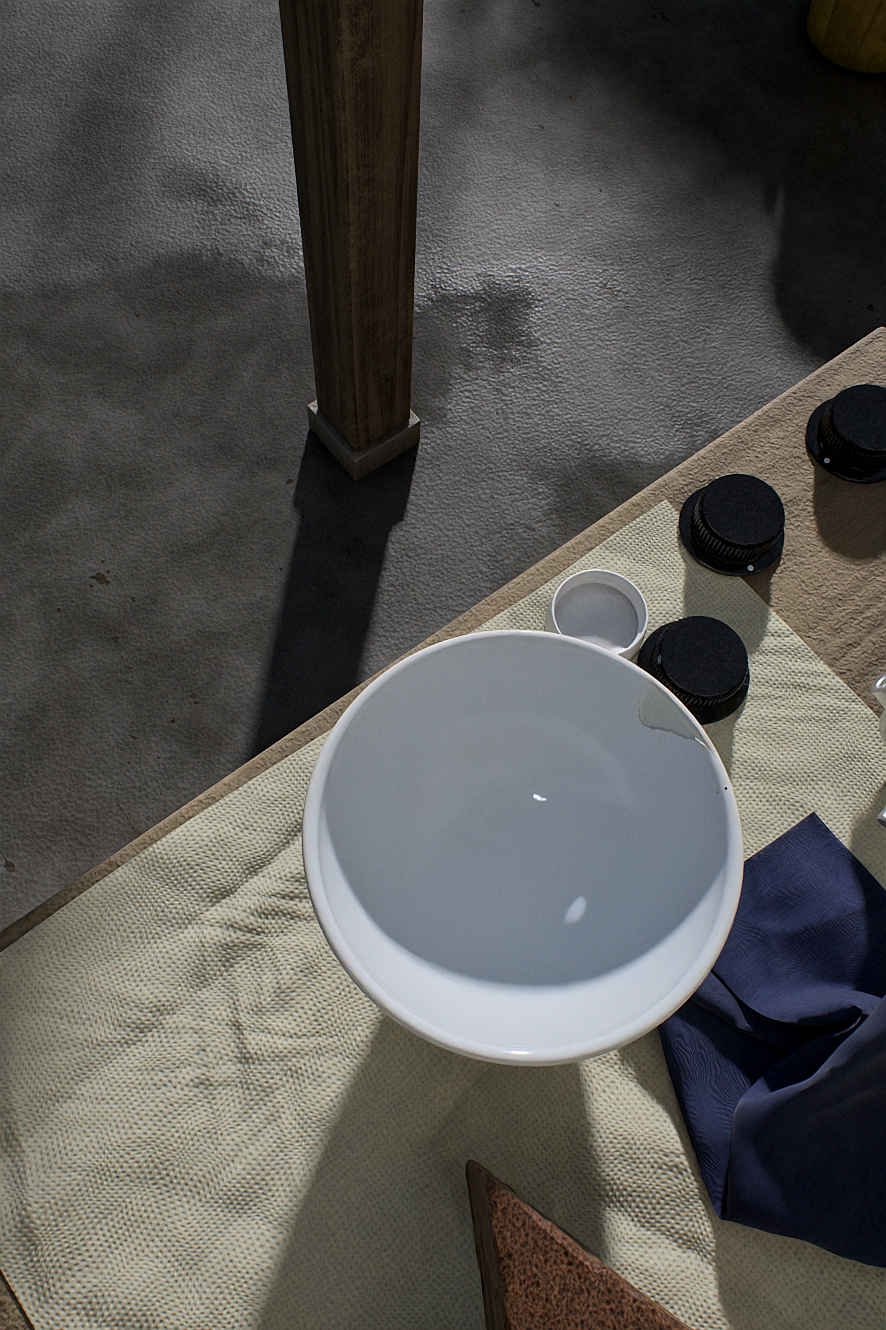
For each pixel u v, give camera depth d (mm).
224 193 1698
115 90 1766
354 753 377
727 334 1641
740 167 1766
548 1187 393
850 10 1766
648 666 467
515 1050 331
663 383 1603
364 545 1482
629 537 494
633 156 1765
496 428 1561
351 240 1131
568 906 398
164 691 1391
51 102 1750
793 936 424
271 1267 380
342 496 1509
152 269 1638
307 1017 411
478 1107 402
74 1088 398
